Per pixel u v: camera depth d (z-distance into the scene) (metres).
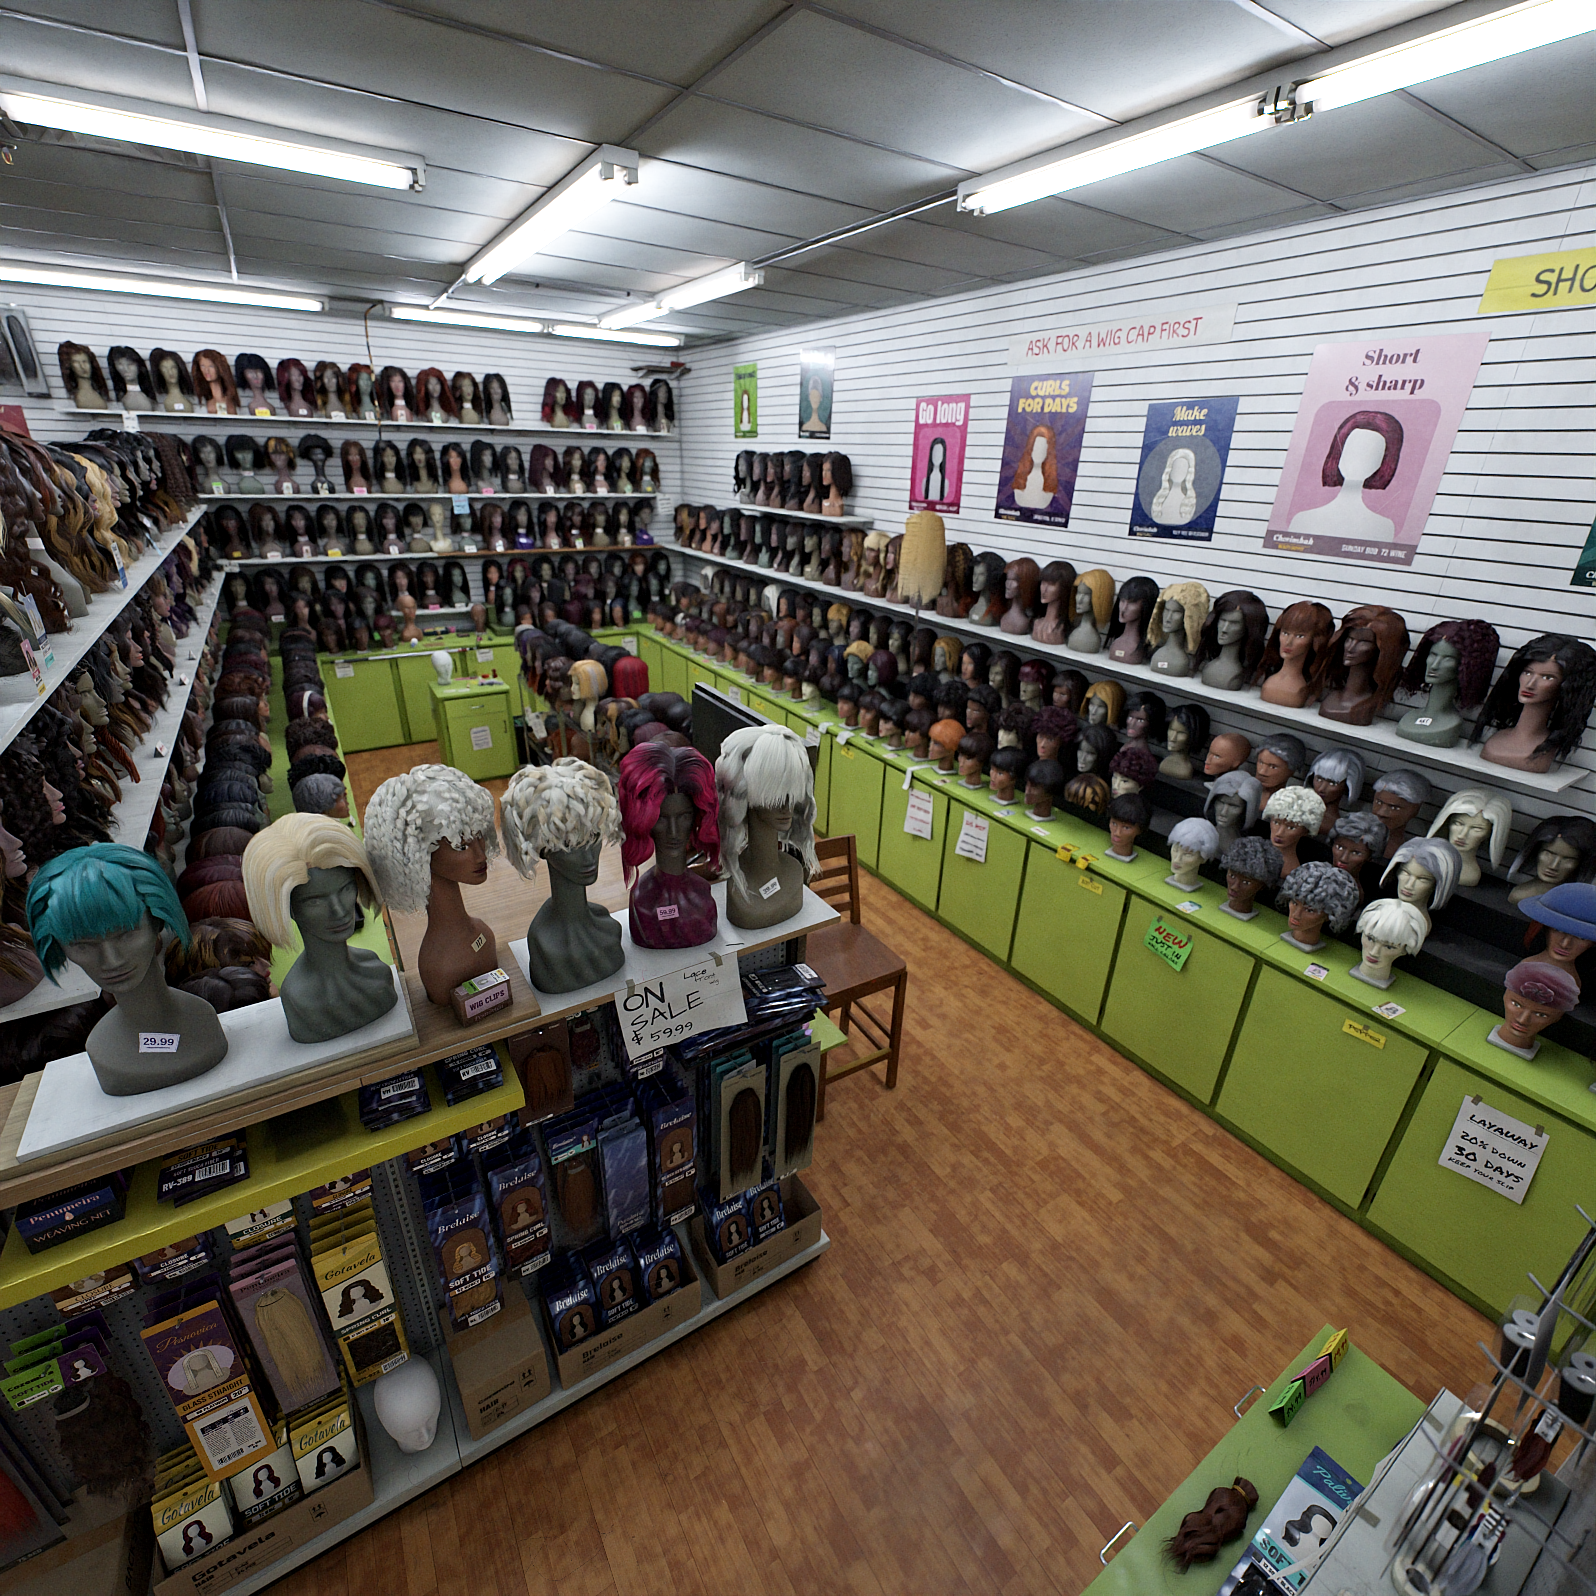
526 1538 2.025
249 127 2.542
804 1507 2.104
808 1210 2.696
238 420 6.438
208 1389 1.689
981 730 4.663
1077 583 4.209
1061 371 4.342
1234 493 3.682
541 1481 2.139
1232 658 3.653
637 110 2.382
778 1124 2.463
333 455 6.735
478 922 1.817
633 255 4.128
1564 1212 2.379
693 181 3.004
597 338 7.363
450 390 7.173
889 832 5.014
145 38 2.024
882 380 5.590
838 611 6.188
